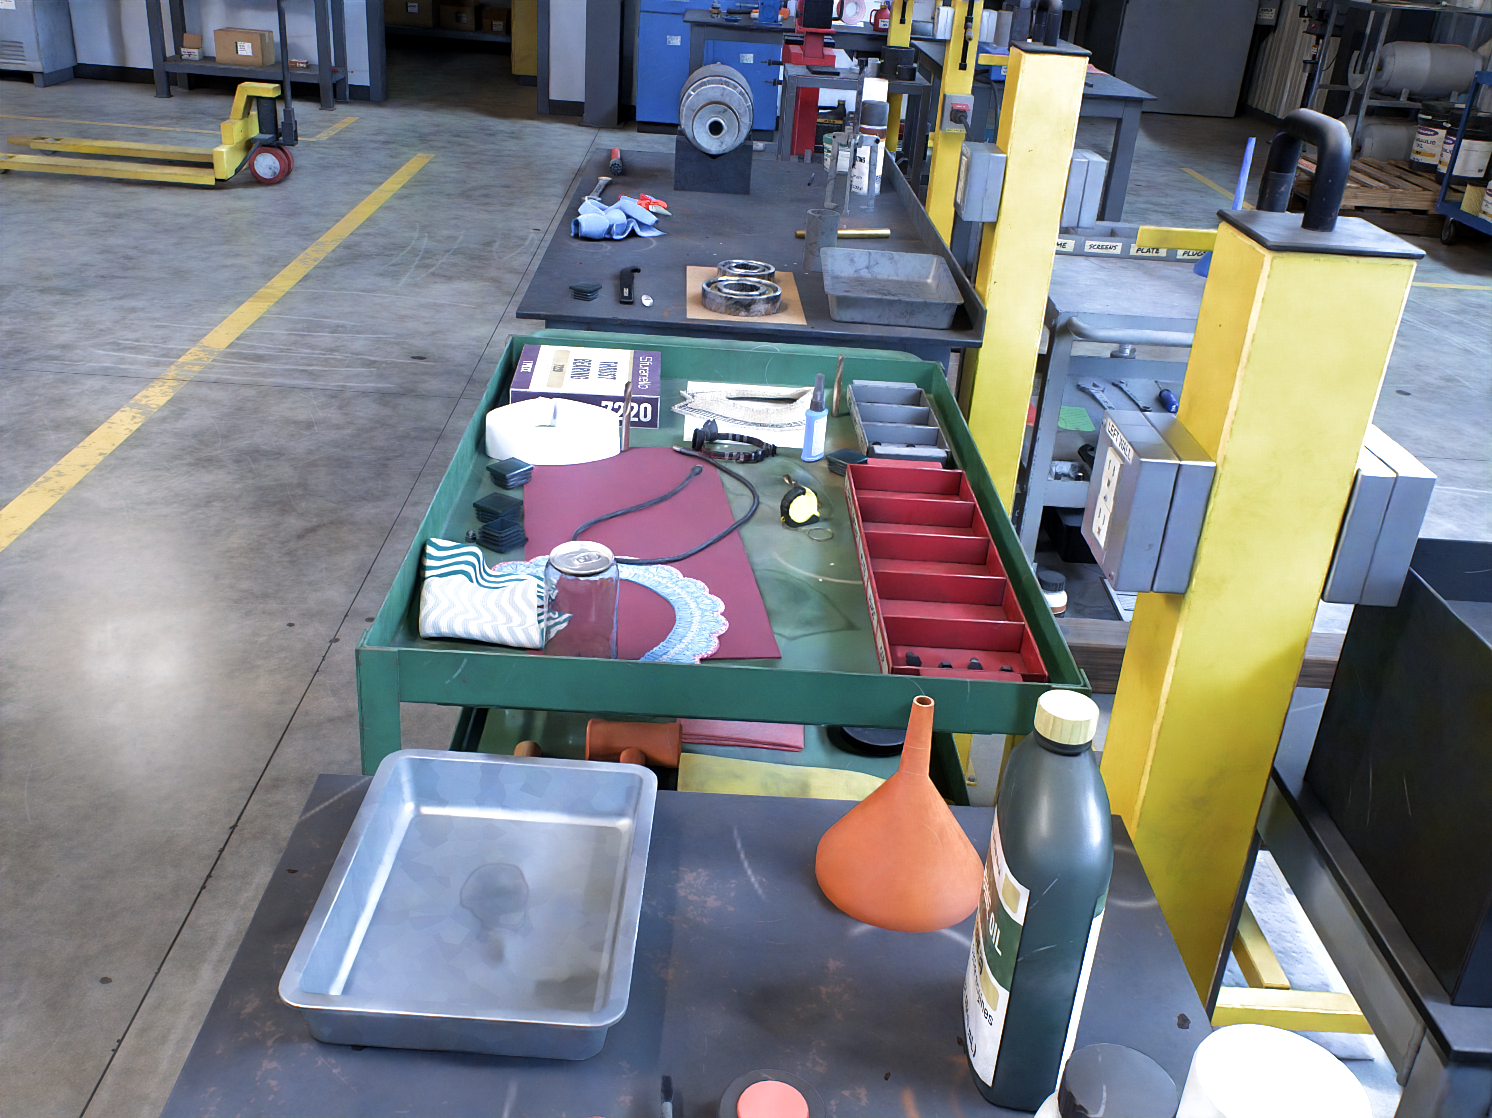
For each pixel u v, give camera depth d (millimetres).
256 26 9352
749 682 1170
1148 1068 683
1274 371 936
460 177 7428
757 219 2860
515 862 970
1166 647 1043
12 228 5791
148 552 3239
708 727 1780
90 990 1997
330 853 972
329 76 8985
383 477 3729
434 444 3968
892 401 1945
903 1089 815
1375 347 930
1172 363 3337
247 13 9317
